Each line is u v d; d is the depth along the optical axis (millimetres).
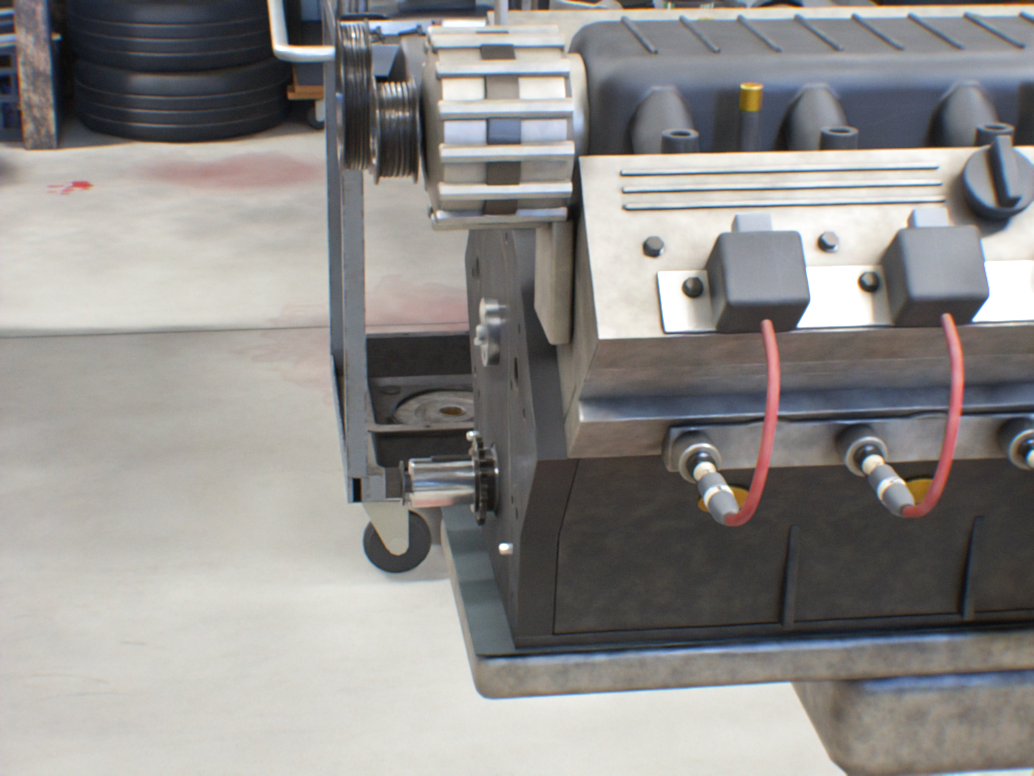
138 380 3902
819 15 1690
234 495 3410
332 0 3288
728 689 2826
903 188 1243
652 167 1229
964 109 1387
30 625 2970
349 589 3093
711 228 1217
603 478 1348
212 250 4683
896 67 1397
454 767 2627
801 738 2707
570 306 1261
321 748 2665
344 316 2922
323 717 2739
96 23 5512
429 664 2880
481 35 1210
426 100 1213
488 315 1488
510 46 1207
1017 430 1288
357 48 1629
